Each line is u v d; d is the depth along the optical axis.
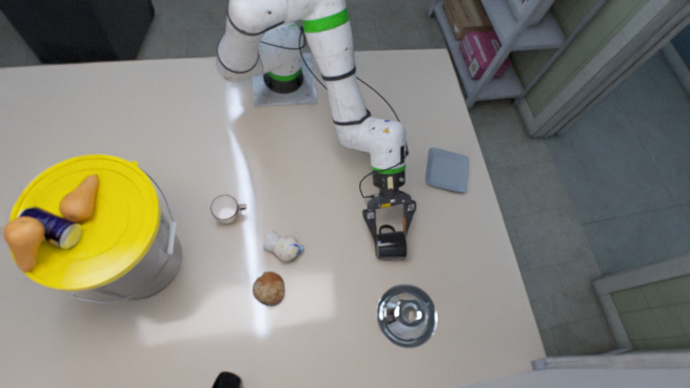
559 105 2.219
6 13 1.907
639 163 2.538
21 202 0.884
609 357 0.976
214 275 1.242
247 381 1.136
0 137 1.330
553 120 2.328
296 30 1.343
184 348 1.148
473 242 1.400
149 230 0.901
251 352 1.168
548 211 2.305
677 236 2.353
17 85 1.417
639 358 0.889
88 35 2.004
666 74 2.917
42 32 2.011
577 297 2.114
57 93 1.425
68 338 1.118
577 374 0.991
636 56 1.836
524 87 2.505
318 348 1.196
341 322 1.235
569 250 2.221
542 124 2.376
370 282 1.297
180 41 2.456
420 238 1.380
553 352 1.980
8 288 1.148
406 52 1.716
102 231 0.891
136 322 1.159
